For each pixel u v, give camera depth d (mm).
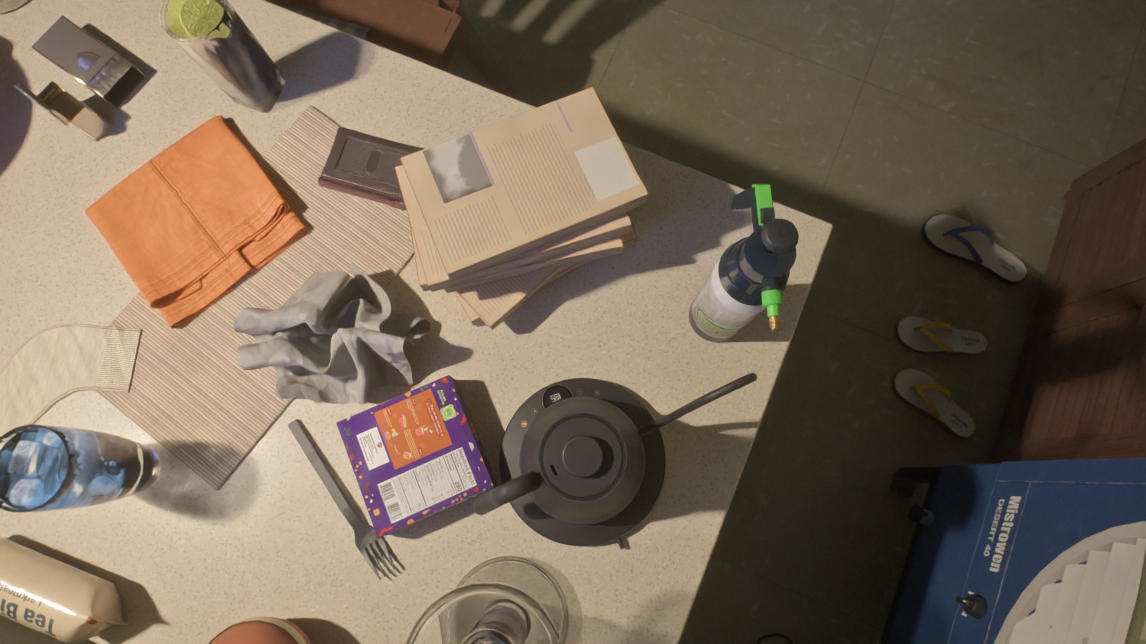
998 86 1658
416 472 690
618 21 1688
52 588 648
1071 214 1499
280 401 738
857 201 1594
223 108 813
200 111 812
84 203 787
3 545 673
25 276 768
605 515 661
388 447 695
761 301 580
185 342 750
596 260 776
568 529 702
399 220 781
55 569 665
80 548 709
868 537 1438
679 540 714
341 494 712
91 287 766
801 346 1522
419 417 701
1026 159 1618
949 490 1170
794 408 1493
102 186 791
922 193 1599
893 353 1520
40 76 820
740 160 1614
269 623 643
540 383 747
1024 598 877
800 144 1623
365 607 698
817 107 1643
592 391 732
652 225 785
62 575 661
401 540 712
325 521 715
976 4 1704
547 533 703
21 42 829
